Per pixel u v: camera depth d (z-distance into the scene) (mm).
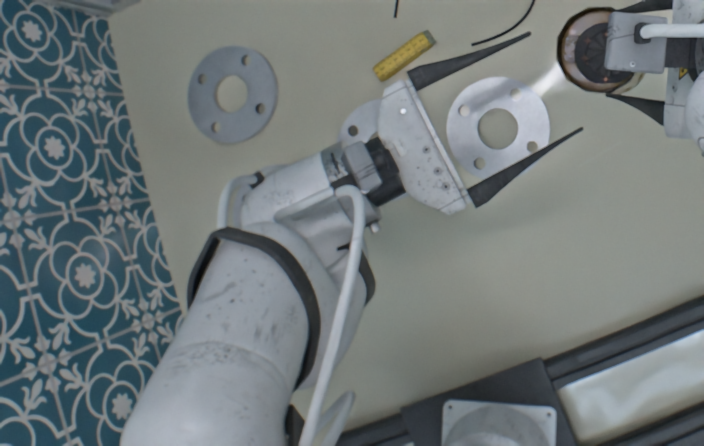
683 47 407
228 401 286
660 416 698
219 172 750
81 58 713
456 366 708
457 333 716
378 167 462
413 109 538
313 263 420
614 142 762
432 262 732
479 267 731
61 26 698
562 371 685
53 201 594
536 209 746
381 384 702
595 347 687
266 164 753
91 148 676
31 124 603
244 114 755
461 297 724
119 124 739
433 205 519
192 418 271
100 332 585
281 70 776
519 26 789
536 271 731
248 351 319
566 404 700
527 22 790
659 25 347
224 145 757
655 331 690
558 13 793
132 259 671
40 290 537
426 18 791
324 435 689
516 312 721
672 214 745
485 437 593
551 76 777
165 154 753
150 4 792
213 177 749
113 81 757
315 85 773
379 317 718
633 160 758
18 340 494
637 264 733
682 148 761
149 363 630
